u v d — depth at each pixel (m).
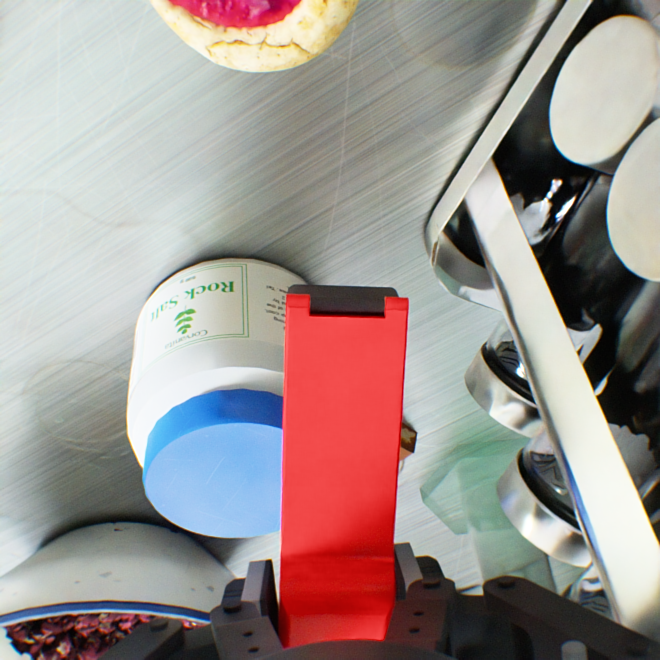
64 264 0.415
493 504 0.573
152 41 0.346
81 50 0.346
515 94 0.365
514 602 0.205
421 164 0.396
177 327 0.387
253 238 0.415
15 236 0.402
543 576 0.611
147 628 0.216
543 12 0.353
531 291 0.336
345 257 0.427
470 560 0.615
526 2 0.349
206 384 0.367
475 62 0.365
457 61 0.364
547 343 0.317
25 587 0.462
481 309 0.458
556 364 0.309
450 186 0.399
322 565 0.242
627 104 0.282
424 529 0.585
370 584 0.239
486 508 0.575
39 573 0.470
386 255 0.428
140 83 0.358
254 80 0.361
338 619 0.236
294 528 0.242
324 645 0.134
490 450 0.536
